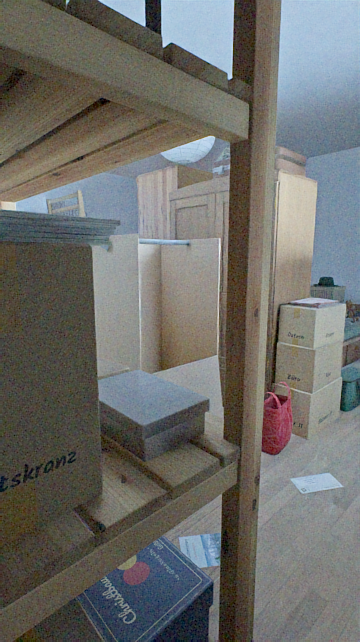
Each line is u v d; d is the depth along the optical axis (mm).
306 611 1112
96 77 240
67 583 278
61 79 238
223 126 331
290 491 1680
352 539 1395
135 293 1425
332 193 4317
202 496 385
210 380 1756
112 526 299
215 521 1489
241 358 402
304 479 1768
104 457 398
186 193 2630
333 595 1164
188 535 1414
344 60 2258
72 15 231
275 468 1863
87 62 234
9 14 200
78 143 478
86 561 288
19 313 259
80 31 228
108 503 324
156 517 338
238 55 356
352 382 2524
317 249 4543
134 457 398
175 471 372
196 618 492
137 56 259
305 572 1249
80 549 280
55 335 281
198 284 1839
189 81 296
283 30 1959
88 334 301
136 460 393
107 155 534
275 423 1945
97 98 342
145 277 1979
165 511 346
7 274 250
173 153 2683
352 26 1925
